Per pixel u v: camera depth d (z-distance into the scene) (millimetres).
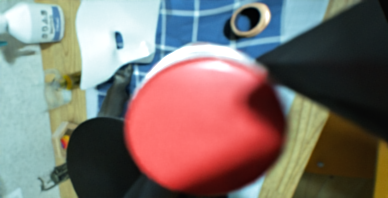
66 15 488
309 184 999
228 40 280
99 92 457
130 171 120
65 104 599
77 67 521
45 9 452
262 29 251
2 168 592
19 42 541
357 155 857
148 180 54
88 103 491
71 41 505
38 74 608
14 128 591
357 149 851
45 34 470
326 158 921
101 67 368
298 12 233
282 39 247
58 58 554
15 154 613
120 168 125
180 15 307
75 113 584
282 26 243
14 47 534
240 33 244
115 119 116
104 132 123
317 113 274
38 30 452
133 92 403
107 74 352
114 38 359
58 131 532
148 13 320
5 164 596
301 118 286
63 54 537
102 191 144
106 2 339
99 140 128
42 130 669
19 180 647
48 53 573
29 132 632
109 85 433
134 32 341
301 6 230
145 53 335
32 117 628
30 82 594
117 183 131
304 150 295
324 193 975
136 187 56
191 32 305
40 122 655
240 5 261
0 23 395
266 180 338
